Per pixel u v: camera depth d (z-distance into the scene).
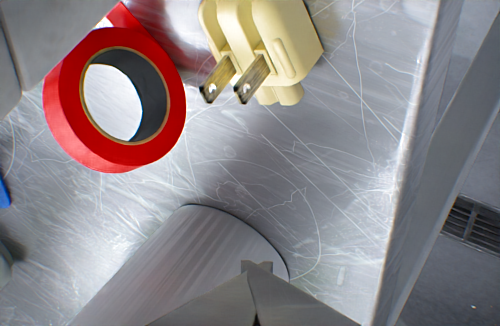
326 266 0.333
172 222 0.346
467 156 0.722
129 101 0.321
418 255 0.656
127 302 0.310
